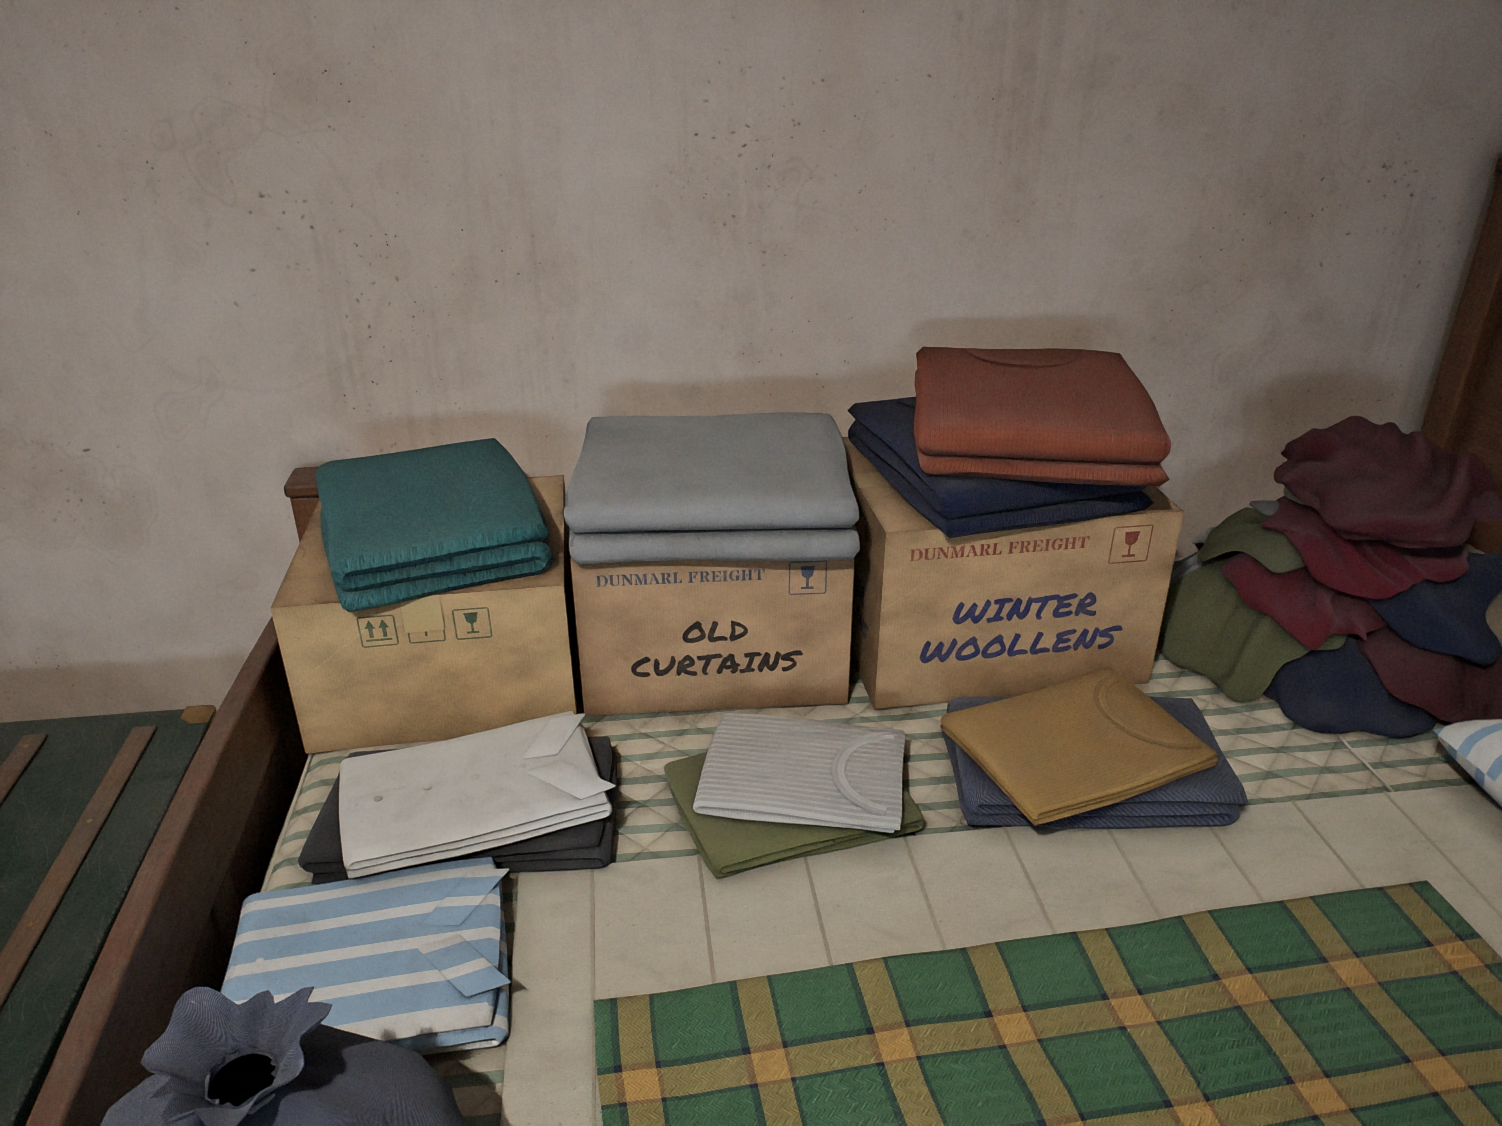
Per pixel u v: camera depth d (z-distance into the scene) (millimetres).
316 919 1136
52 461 1717
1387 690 1494
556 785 1268
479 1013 1037
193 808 1147
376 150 1566
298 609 1353
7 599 1815
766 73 1582
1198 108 1680
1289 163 1737
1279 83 1677
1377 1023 1062
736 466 1443
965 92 1627
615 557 1378
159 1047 753
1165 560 1487
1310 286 1839
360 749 1456
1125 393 1448
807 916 1191
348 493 1464
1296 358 1898
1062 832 1303
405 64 1520
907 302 1766
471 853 1227
